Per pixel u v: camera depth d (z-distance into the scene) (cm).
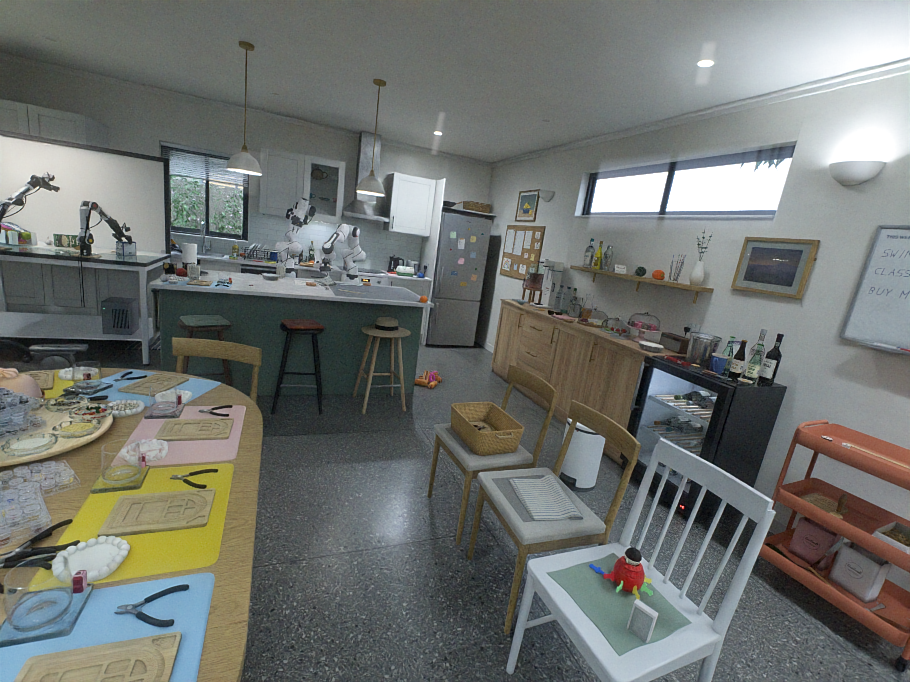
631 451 164.3
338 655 148.1
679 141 327.4
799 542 216.3
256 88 406.0
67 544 83.8
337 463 266.7
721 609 122.9
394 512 227.7
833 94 236.7
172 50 335.1
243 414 151.5
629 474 165.6
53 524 90.9
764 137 269.8
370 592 175.5
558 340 386.7
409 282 556.4
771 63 228.6
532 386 232.3
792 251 251.5
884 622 172.6
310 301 344.4
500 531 224.2
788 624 189.1
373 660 148.0
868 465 177.8
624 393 311.9
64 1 273.4
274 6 241.7
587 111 342.8
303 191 504.5
